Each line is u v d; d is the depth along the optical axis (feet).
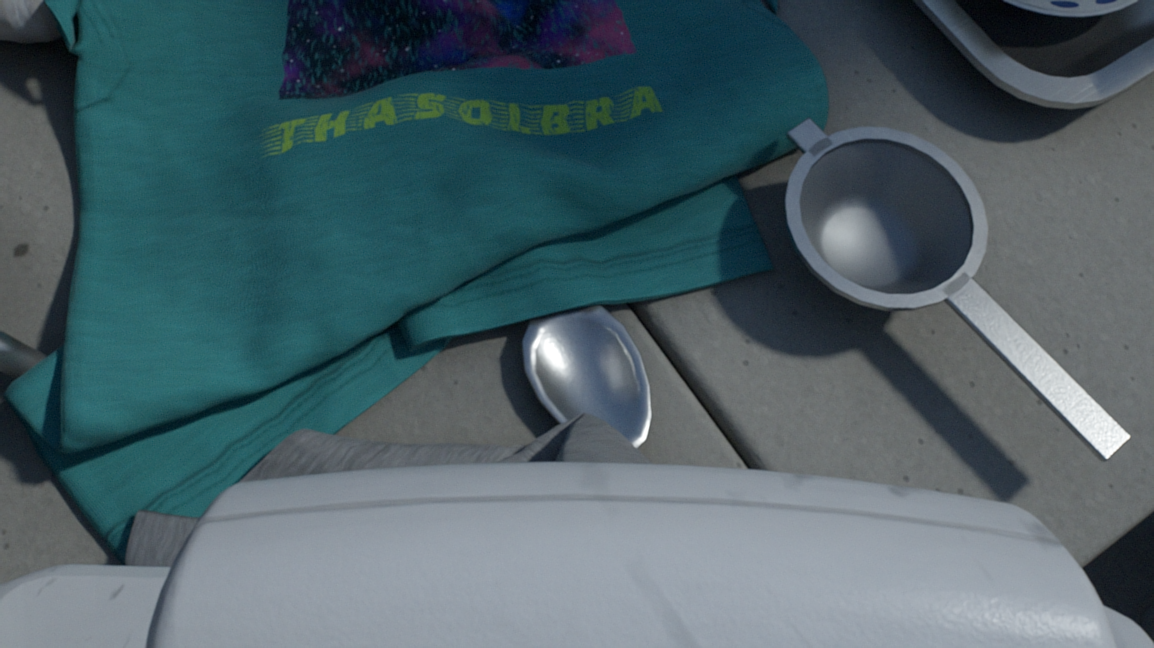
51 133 1.394
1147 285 1.446
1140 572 3.757
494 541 0.238
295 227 1.278
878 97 1.532
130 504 1.194
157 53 1.396
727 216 1.412
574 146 1.357
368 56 1.452
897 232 1.426
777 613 0.232
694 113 1.393
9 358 1.197
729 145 1.380
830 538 0.245
